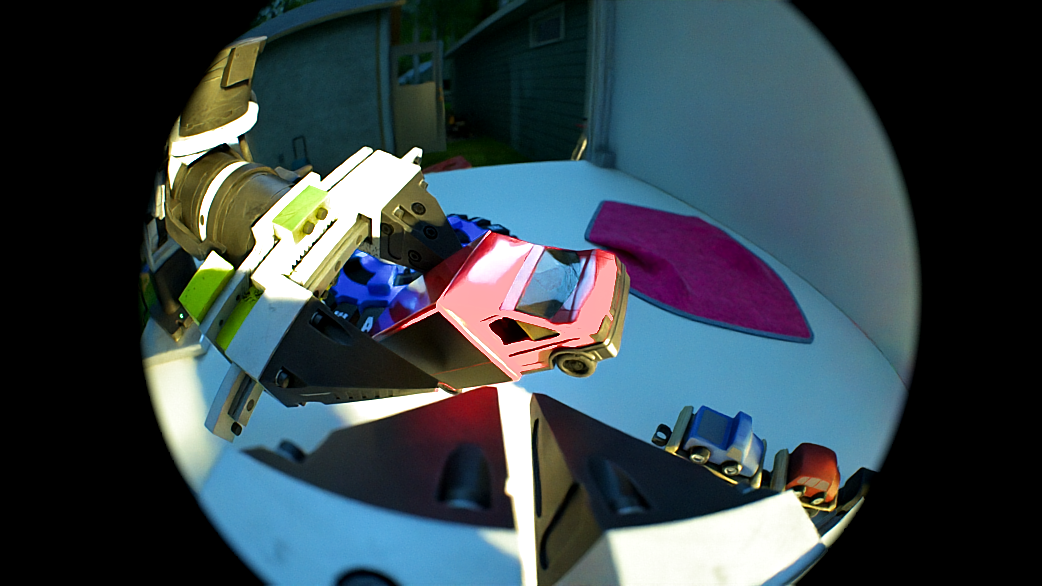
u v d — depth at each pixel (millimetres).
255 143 3255
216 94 73
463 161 3187
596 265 110
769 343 253
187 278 245
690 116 484
